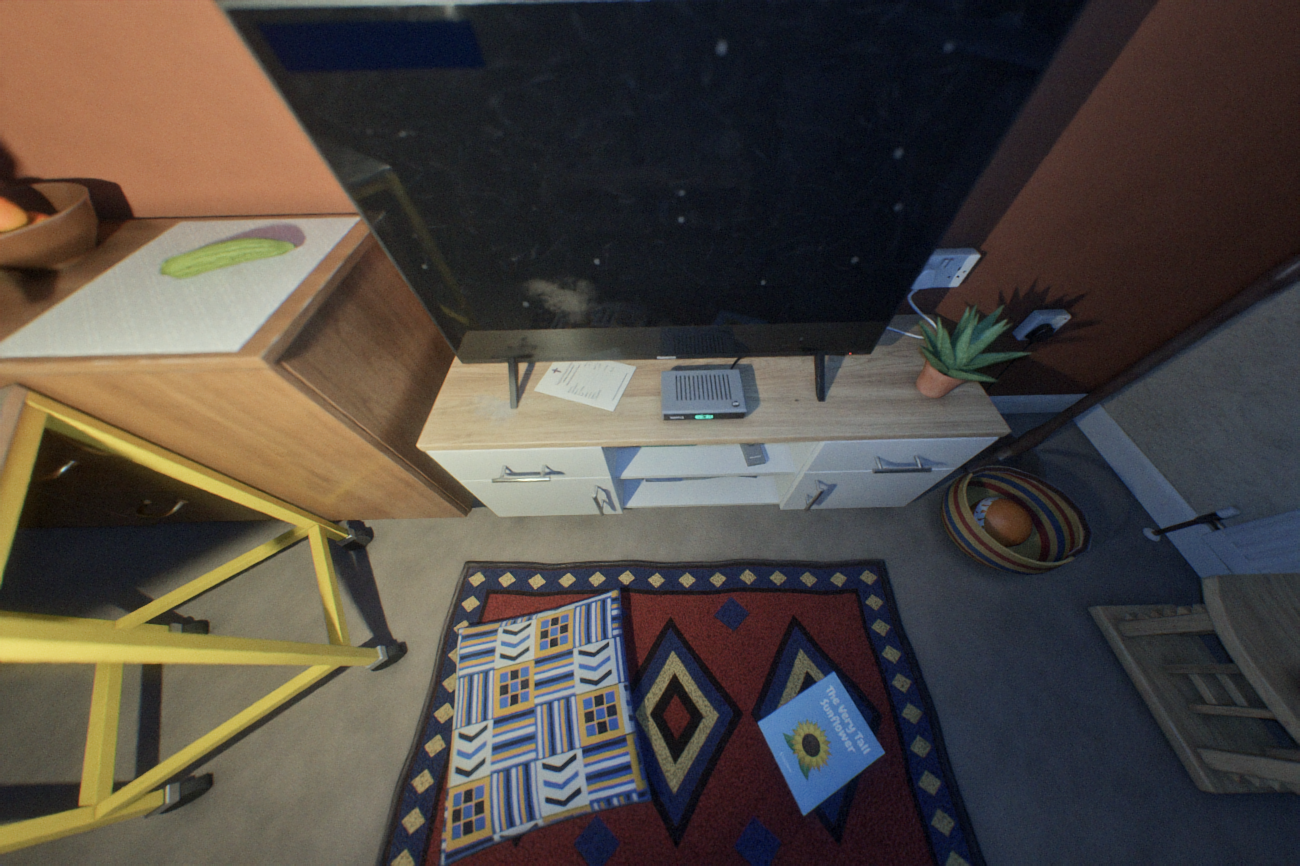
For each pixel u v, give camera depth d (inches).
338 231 28.36
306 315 23.36
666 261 25.35
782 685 36.99
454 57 16.77
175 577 44.00
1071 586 42.12
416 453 33.69
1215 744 33.15
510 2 15.45
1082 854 30.38
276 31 15.99
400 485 34.67
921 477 38.34
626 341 31.39
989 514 41.89
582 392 34.02
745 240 24.23
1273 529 35.27
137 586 43.47
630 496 45.93
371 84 17.49
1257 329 38.32
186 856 30.99
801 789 32.37
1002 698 36.34
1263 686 28.40
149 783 27.76
